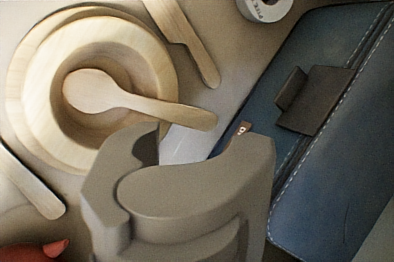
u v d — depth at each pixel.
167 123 0.319
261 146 0.224
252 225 0.199
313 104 0.306
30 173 0.308
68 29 0.270
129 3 0.319
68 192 0.333
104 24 0.280
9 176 0.302
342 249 0.331
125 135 0.224
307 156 0.292
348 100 0.294
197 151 0.382
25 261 0.292
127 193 0.169
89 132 0.310
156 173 0.185
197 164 0.193
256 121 0.357
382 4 0.321
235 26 0.368
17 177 0.305
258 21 0.366
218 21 0.359
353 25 0.331
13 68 0.280
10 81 0.282
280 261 0.473
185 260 0.152
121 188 0.172
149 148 0.238
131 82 0.322
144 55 0.298
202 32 0.354
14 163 0.301
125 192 0.170
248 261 0.209
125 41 0.289
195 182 0.178
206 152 0.387
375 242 0.431
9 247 0.299
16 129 0.291
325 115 0.292
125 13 0.307
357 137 0.308
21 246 0.300
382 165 0.331
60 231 0.338
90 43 0.279
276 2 0.364
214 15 0.356
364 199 0.331
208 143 0.386
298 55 0.363
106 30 0.281
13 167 0.302
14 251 0.294
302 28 0.381
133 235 0.163
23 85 0.266
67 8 0.299
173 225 0.156
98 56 0.304
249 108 0.376
